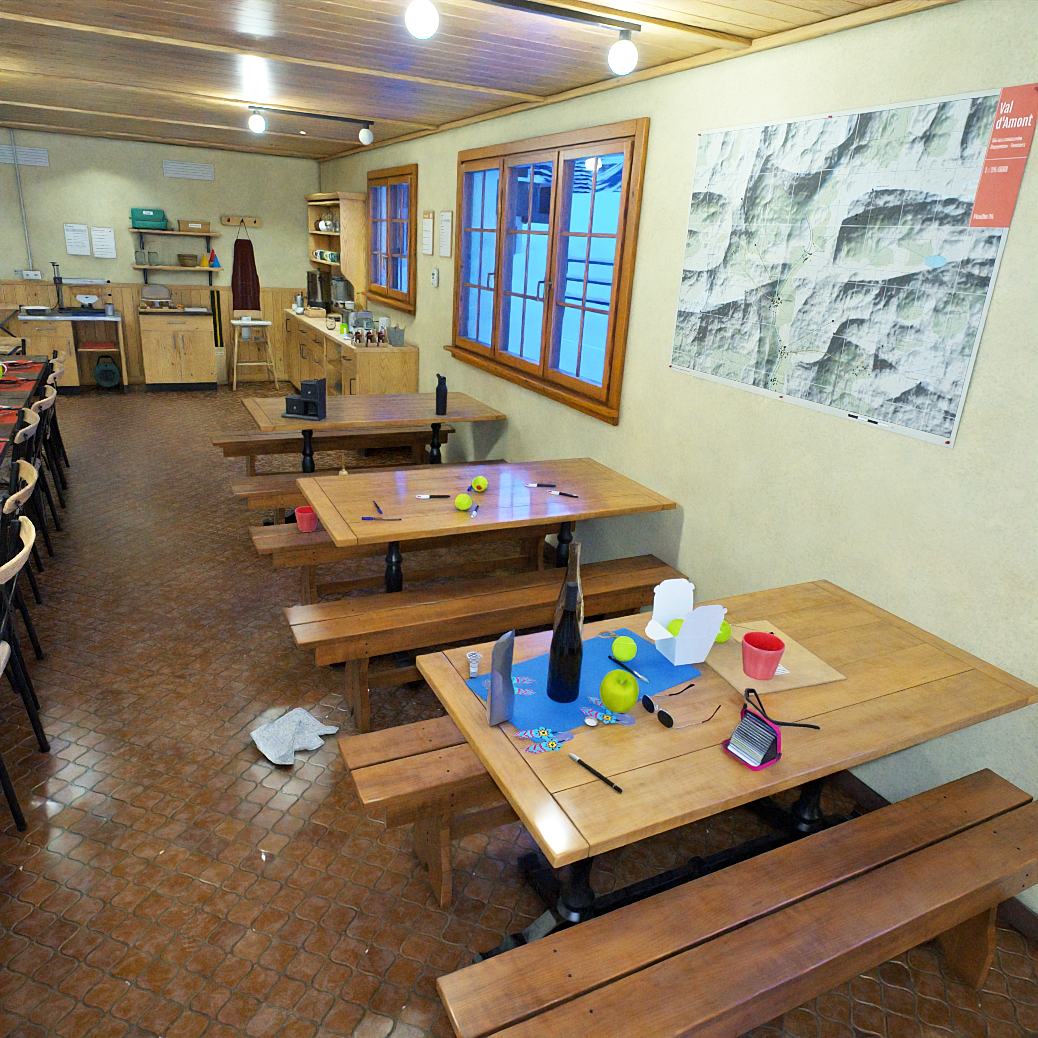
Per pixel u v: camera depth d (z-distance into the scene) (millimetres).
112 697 3029
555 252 4160
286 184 8701
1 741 2740
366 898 2193
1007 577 2162
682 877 2205
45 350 7705
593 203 3833
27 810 2433
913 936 1716
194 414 7508
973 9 2097
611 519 3979
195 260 8321
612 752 1689
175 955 1986
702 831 2527
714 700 1910
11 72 4341
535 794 1546
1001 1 2031
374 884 2242
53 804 2464
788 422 2834
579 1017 1418
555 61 3292
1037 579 2089
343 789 2613
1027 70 1990
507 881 2281
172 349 8253
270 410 4591
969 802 2056
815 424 2722
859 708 1916
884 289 2422
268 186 8627
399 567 3297
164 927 2064
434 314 5981
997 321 2119
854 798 2716
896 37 2307
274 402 4803
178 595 3882
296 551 3451
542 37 2920
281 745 2778
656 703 1882
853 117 2462
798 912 1676
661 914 1648
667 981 1498
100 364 8307
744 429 3043
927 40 2222
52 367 5010
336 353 7221
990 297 2128
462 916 2154
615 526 3951
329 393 7315
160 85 4527
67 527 4630
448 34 2964
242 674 3240
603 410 3793
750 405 3001
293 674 3263
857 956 1626
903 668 2119
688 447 3365
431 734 2193
